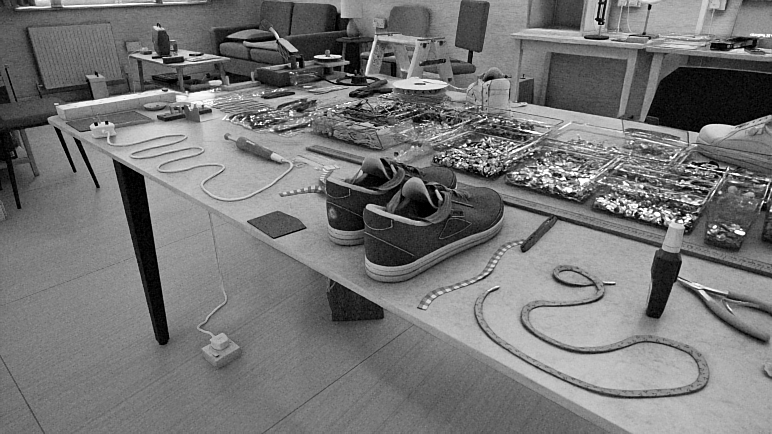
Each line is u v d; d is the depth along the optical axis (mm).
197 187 880
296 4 5295
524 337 513
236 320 1766
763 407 429
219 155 1038
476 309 552
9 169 2550
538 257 659
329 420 1367
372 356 1597
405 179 714
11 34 4421
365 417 1376
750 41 2709
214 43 5495
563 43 3233
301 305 1846
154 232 2376
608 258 656
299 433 1328
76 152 3464
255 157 1026
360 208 665
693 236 711
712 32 3165
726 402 434
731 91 1484
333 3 5322
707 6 3042
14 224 2455
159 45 4608
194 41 5632
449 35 4480
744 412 424
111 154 1053
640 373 466
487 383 1491
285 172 936
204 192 859
